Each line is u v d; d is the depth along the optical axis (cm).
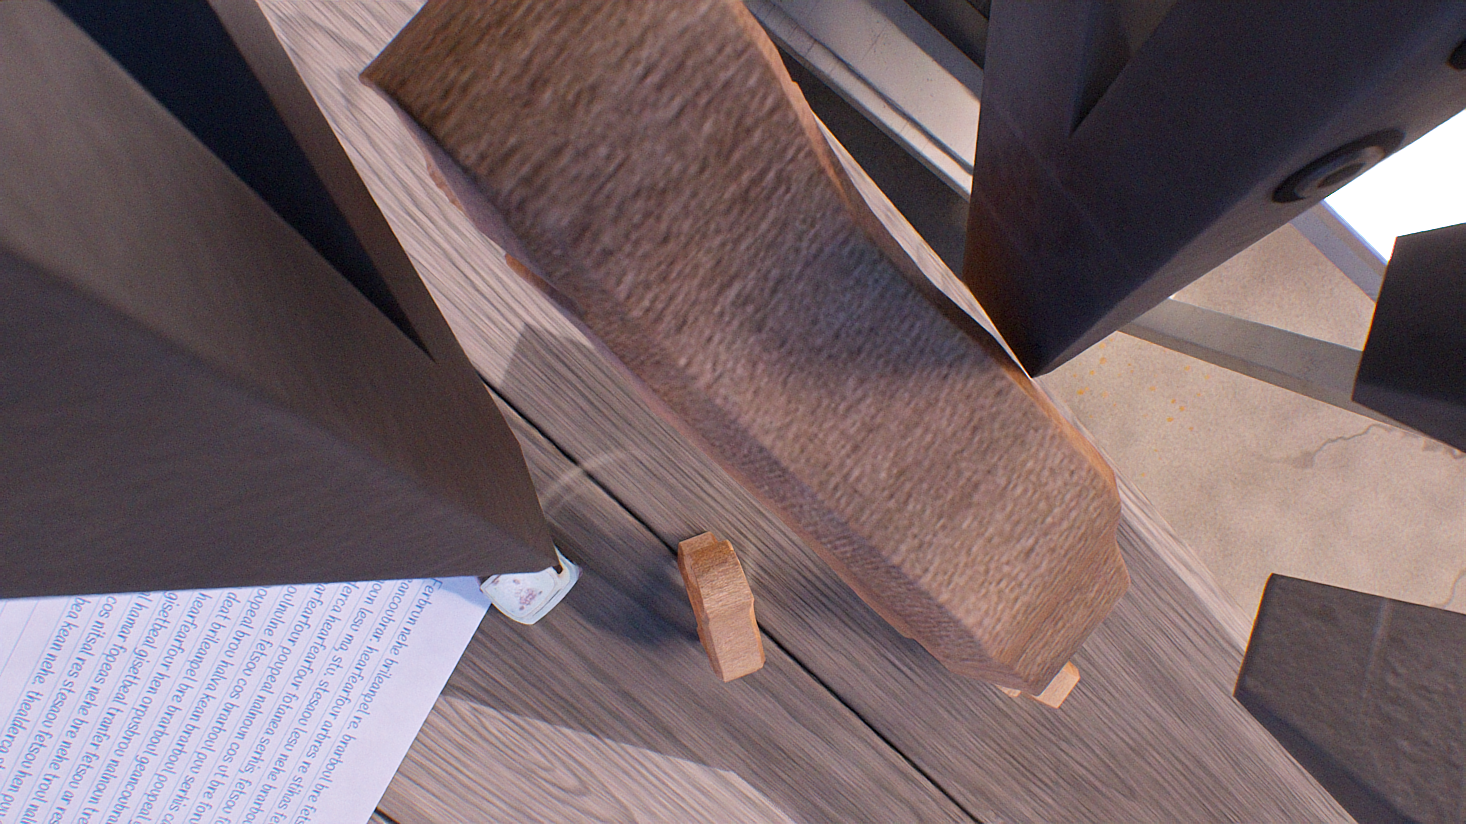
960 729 45.4
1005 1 6.6
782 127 6.0
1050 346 7.2
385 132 34.9
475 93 5.4
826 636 42.9
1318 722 7.7
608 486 39.5
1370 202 50.9
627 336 6.3
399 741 40.0
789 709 43.3
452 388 6.0
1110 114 6.0
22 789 37.5
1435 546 145.3
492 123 5.3
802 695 43.3
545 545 6.8
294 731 39.1
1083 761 47.2
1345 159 5.1
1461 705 7.7
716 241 6.2
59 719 37.2
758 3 89.1
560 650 40.6
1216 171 5.3
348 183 5.6
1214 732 48.4
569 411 38.4
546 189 5.4
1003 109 7.0
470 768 41.0
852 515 7.1
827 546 7.3
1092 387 128.1
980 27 84.2
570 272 5.7
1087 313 6.7
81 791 38.0
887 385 7.1
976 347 7.2
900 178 116.8
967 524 7.2
